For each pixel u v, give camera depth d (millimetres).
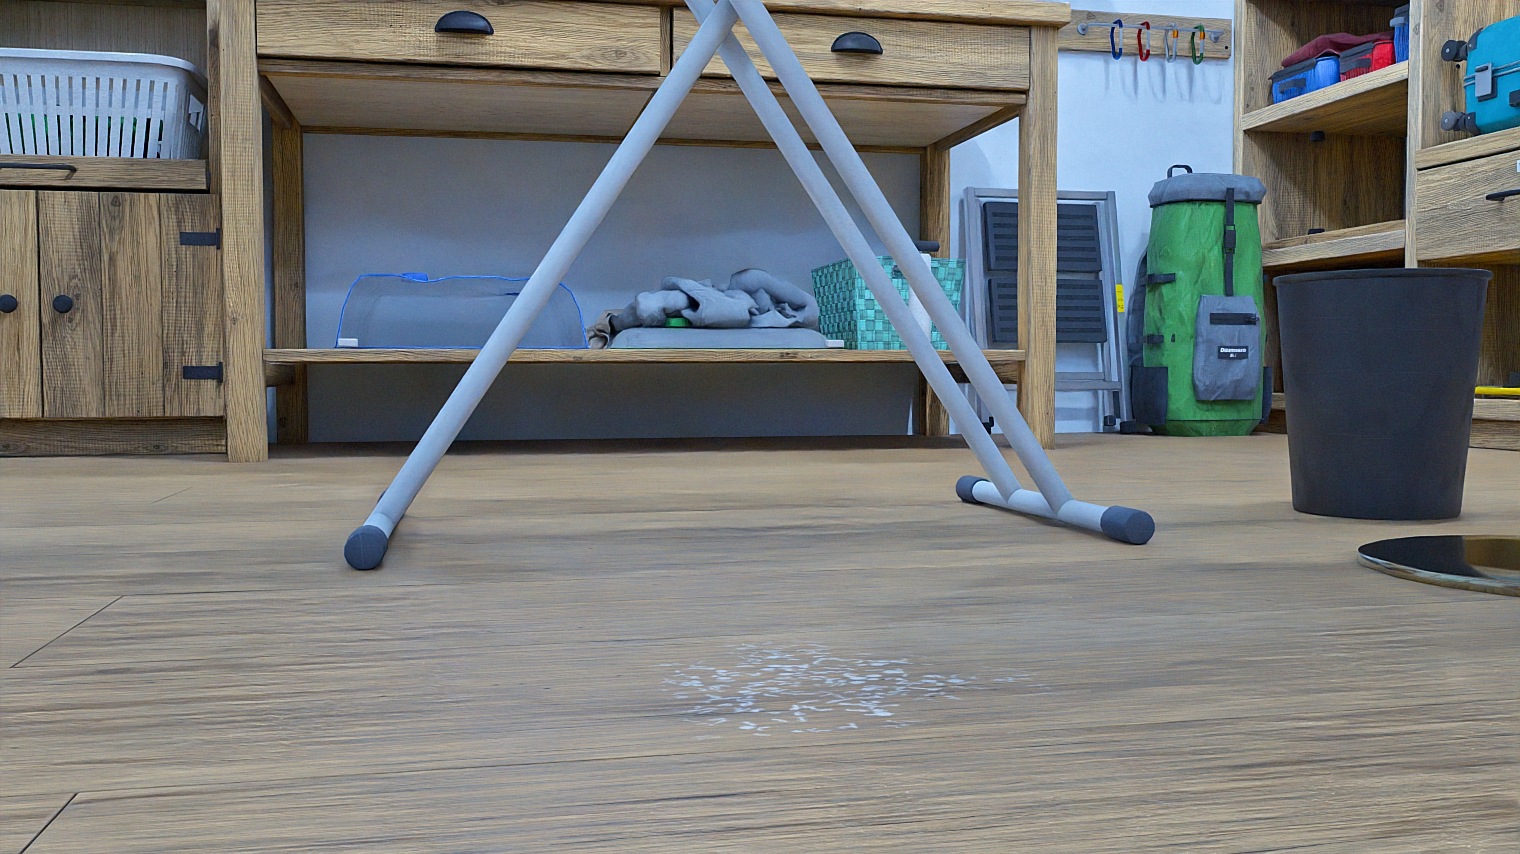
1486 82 2521
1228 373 3047
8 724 575
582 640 755
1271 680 652
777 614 835
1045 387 2587
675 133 2961
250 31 2247
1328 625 793
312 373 2933
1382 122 3235
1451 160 2611
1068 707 601
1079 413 3330
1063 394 3318
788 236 3149
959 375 2998
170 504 1546
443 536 1238
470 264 2995
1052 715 587
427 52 2310
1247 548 1139
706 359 2451
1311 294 1374
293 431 2854
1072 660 699
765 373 3152
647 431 3098
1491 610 840
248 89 2251
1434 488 1344
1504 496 1602
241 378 2270
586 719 583
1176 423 3087
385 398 2969
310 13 2266
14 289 2376
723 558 1087
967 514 1418
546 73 2377
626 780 495
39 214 2380
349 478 1924
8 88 2415
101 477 1953
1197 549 1134
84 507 1513
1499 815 452
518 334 1207
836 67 2468
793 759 522
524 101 2606
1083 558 1081
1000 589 928
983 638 758
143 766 514
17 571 1022
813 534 1246
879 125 2871
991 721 578
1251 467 2098
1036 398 2584
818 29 2457
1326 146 3394
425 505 1528
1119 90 3313
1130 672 671
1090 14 3259
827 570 1020
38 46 2772
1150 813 456
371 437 2966
